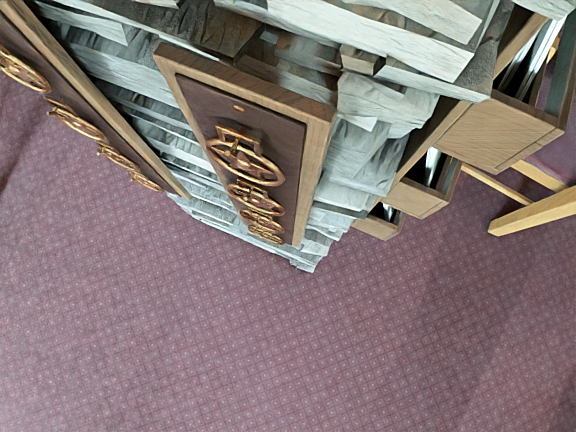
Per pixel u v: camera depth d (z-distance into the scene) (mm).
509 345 1425
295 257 1206
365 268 1484
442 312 1451
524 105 299
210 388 1400
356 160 351
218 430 1371
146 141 618
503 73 341
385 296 1463
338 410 1384
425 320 1445
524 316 1446
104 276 1479
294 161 301
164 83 362
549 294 1462
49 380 1401
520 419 1370
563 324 1439
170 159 662
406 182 536
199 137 357
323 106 228
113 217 1524
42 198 1539
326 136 243
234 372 1411
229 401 1391
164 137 583
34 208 1531
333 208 513
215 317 1449
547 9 131
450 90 212
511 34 243
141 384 1402
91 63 383
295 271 1482
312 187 355
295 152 282
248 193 397
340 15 192
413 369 1411
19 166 1567
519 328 1437
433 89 216
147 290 1469
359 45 210
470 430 1365
